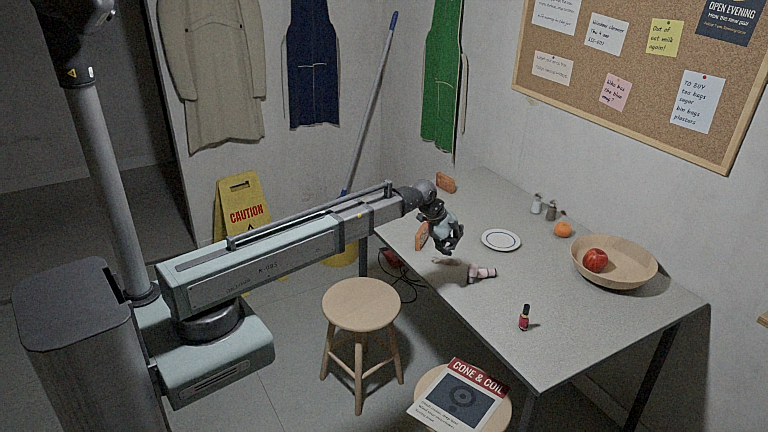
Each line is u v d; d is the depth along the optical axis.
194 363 1.034
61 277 0.983
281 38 2.674
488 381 1.687
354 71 2.974
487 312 1.559
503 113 2.242
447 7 2.307
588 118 1.840
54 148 3.643
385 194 1.338
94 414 0.928
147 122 3.874
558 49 1.886
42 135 3.568
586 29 1.763
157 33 2.376
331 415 2.108
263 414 2.105
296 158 3.050
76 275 0.989
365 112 2.950
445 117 2.558
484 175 2.340
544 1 1.886
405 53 2.793
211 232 2.997
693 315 1.695
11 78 3.330
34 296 0.935
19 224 3.271
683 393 1.803
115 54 3.560
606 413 2.136
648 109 1.639
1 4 3.134
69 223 3.293
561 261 1.788
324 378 2.254
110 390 0.927
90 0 0.800
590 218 1.968
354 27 2.848
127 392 0.951
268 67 2.711
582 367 1.381
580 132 1.908
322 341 2.459
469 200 2.141
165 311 1.161
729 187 1.494
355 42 2.892
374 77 3.059
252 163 2.922
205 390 1.053
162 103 5.219
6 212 3.390
